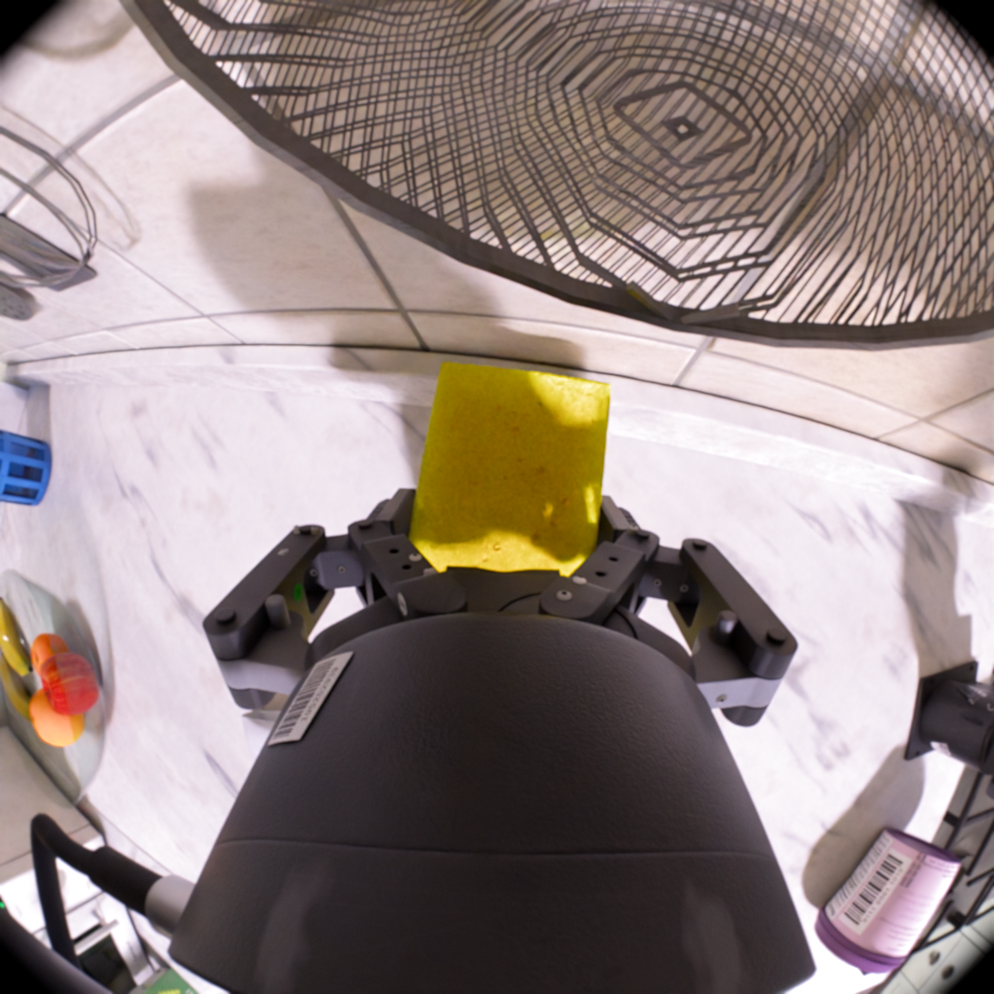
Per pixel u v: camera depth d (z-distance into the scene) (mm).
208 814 282
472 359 234
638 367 212
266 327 233
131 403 348
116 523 332
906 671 223
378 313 205
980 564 219
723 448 249
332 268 163
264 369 259
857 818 210
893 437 188
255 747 257
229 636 75
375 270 165
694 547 121
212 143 83
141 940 270
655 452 274
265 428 315
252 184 106
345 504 297
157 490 327
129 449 340
